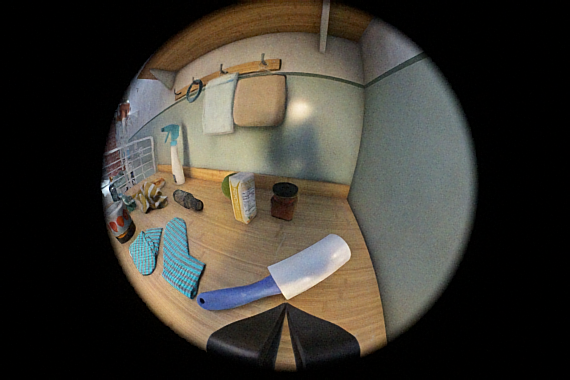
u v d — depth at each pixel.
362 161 0.300
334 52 0.198
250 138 0.353
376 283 0.117
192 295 0.074
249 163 0.387
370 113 0.238
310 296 0.118
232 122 0.309
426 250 0.058
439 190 0.059
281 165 0.378
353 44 0.161
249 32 0.149
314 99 0.285
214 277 0.122
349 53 0.188
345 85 0.250
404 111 0.112
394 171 0.162
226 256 0.165
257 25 0.119
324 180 0.380
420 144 0.092
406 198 0.125
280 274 0.109
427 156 0.081
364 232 0.237
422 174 0.093
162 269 0.082
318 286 0.134
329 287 0.130
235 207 0.231
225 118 0.288
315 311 0.094
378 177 0.217
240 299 0.087
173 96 0.281
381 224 0.180
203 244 0.173
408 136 0.117
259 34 0.171
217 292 0.087
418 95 0.066
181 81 0.250
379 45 0.082
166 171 0.443
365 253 0.184
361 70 0.212
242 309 0.087
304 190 0.383
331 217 0.290
